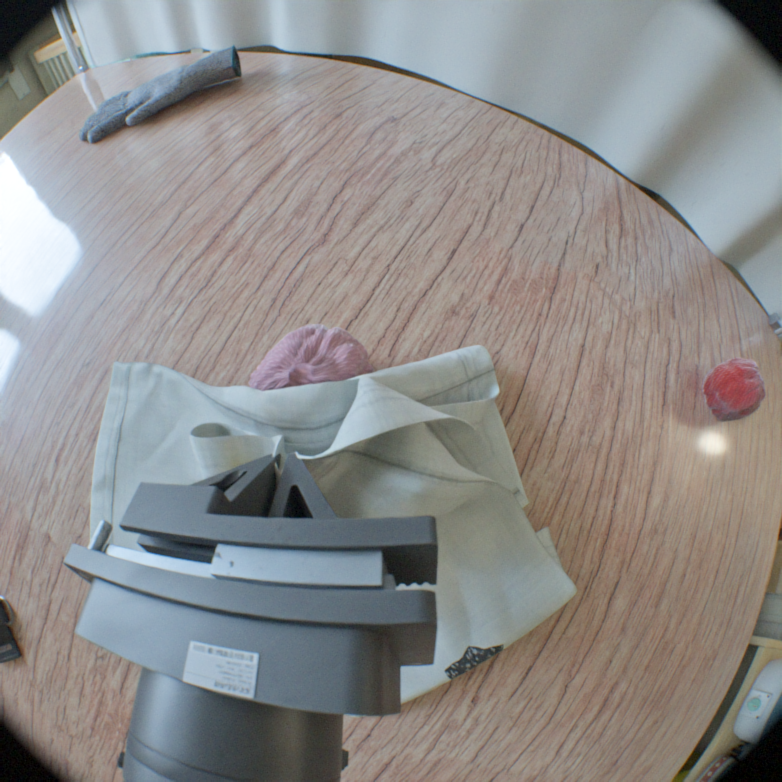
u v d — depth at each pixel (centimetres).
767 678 18.8
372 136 26.4
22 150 24.9
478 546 17.1
